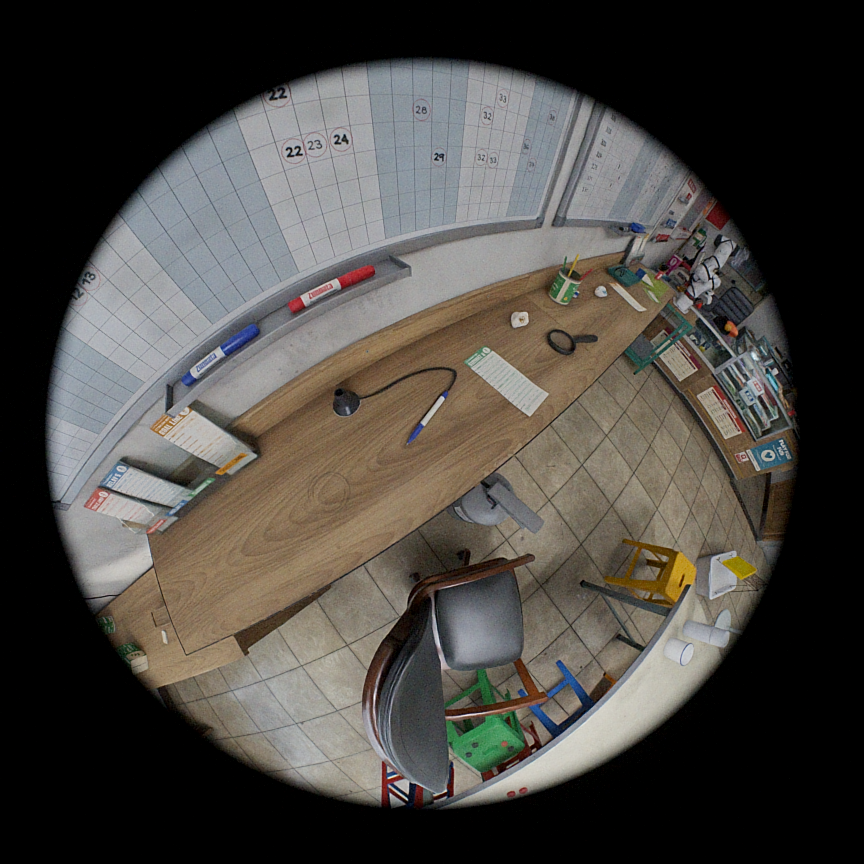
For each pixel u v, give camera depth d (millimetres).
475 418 425
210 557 315
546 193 281
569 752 254
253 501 363
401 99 94
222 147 67
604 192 316
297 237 186
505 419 425
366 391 447
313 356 374
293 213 160
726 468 1282
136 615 344
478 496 717
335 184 156
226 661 355
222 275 164
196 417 261
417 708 334
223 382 282
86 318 75
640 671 347
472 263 398
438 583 620
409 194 206
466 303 479
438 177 198
